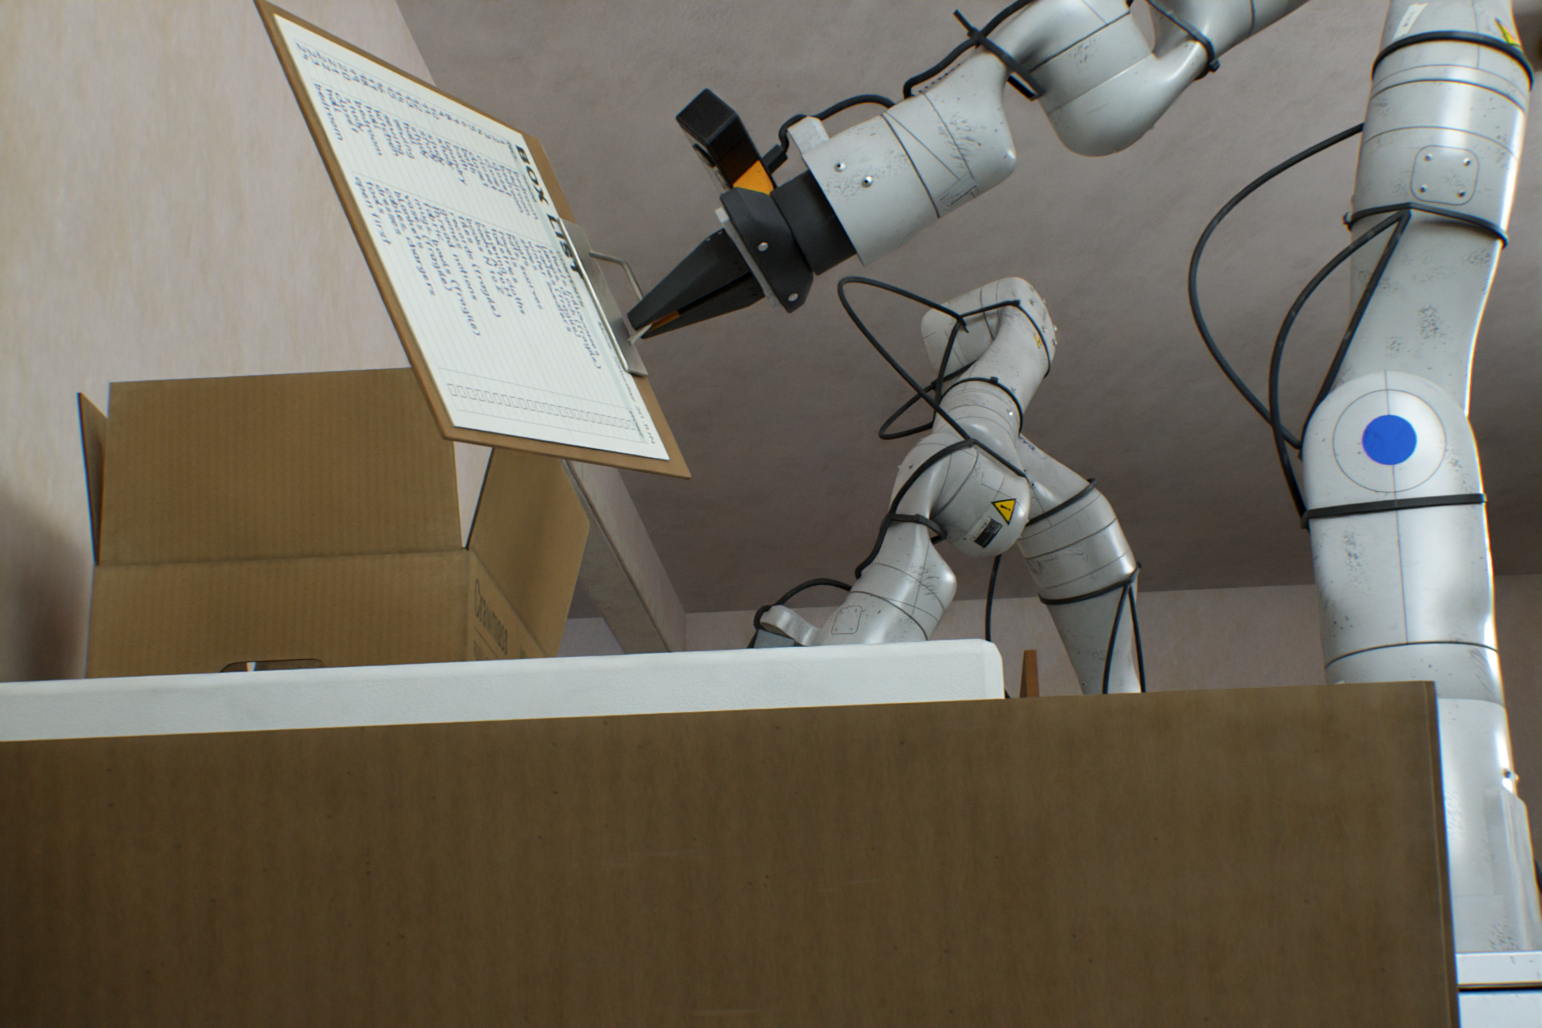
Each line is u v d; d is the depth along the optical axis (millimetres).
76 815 517
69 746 518
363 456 1696
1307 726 496
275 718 810
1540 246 4523
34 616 1983
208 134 2540
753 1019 500
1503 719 1130
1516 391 5341
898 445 5608
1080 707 501
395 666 816
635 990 503
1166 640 6963
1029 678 6017
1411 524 1142
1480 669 1125
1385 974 490
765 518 6173
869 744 504
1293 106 3915
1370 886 492
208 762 516
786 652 802
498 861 508
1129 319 4844
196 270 2474
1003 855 499
